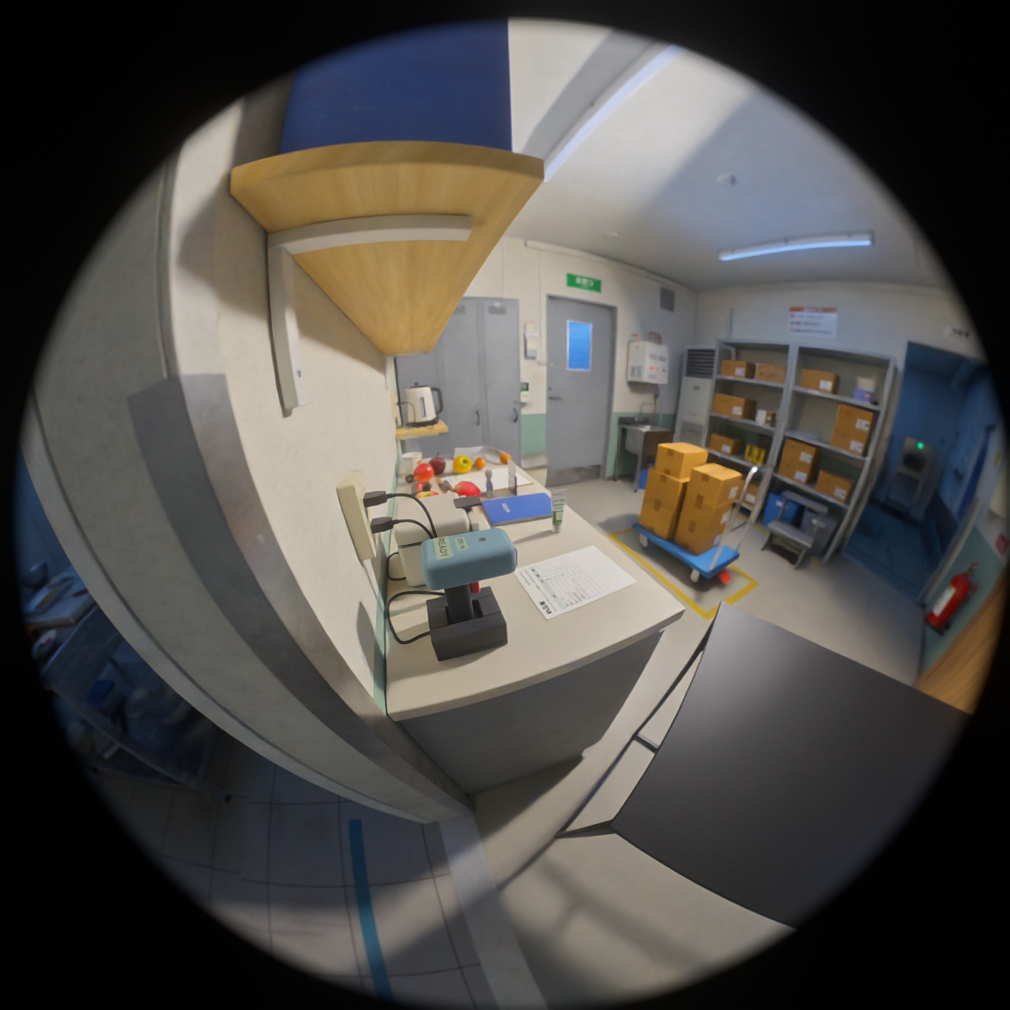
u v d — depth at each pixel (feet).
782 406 5.734
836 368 4.523
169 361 0.199
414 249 0.690
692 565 5.052
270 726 0.564
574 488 10.110
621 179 2.974
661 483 5.598
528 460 8.318
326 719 0.615
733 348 7.692
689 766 0.794
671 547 5.549
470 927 0.967
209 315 0.251
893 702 0.584
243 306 0.366
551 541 2.146
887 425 3.523
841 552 5.388
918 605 2.895
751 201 2.410
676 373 9.608
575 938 0.843
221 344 0.321
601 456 10.503
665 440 8.991
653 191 3.130
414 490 3.030
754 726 0.861
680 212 3.596
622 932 0.824
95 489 0.183
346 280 0.819
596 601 1.553
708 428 8.604
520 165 0.348
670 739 0.922
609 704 1.875
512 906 1.177
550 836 1.823
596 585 1.672
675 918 0.819
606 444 10.157
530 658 1.231
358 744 0.726
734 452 8.083
